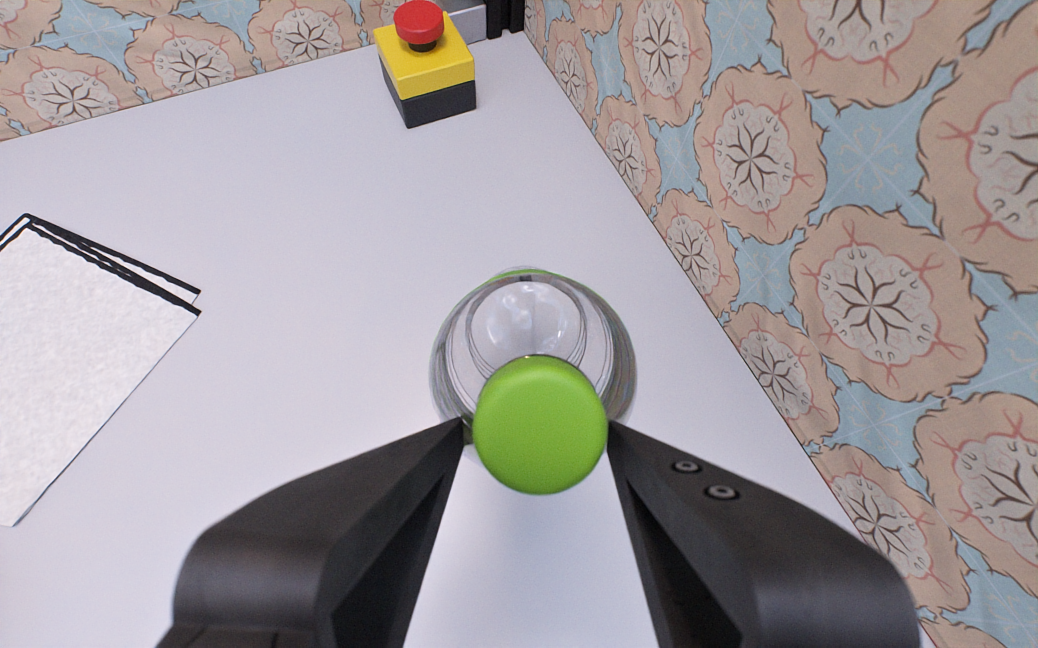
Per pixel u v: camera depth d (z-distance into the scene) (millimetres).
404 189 437
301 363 368
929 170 209
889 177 226
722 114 307
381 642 94
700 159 341
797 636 62
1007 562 239
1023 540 228
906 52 201
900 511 288
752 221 316
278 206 427
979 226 199
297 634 66
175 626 67
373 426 349
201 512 324
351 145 458
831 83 235
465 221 424
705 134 327
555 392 107
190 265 401
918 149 210
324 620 68
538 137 466
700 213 362
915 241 225
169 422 348
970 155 193
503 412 107
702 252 376
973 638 273
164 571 309
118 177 438
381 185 439
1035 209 181
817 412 323
